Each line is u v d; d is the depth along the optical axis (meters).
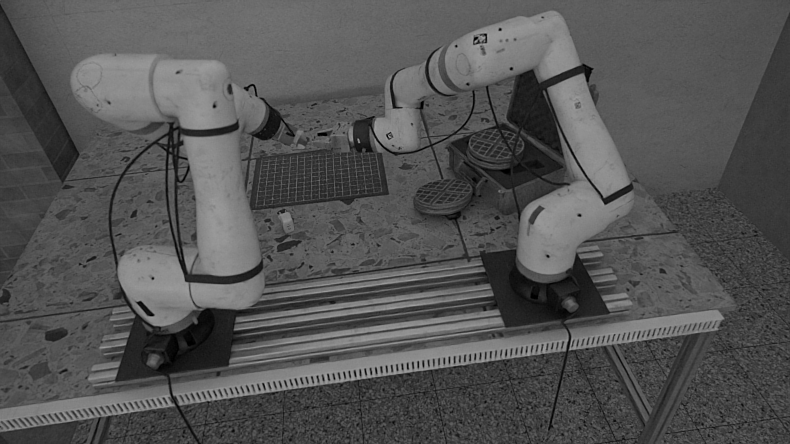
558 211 1.197
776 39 2.488
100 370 1.264
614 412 2.052
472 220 1.641
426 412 2.095
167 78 0.970
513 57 1.190
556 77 1.257
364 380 2.219
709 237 2.729
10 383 1.296
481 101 2.192
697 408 2.047
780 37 2.475
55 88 2.225
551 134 1.718
